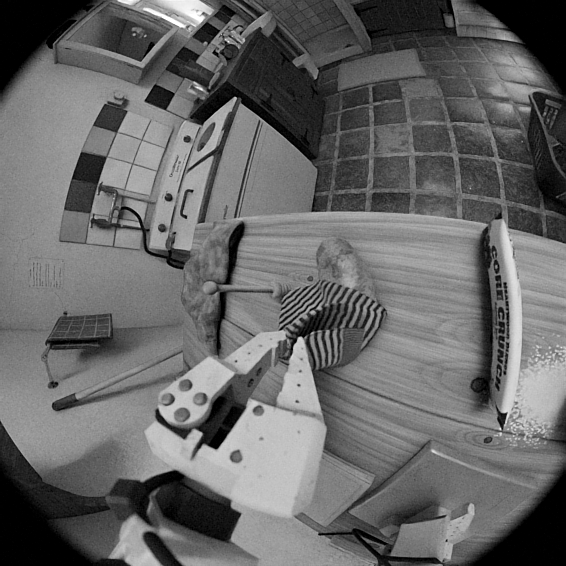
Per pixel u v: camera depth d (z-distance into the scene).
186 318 0.428
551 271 0.052
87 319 0.527
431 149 0.690
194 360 0.399
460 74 0.403
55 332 0.350
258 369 0.099
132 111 0.552
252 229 0.277
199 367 0.075
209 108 0.736
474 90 0.390
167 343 0.820
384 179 0.891
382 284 0.158
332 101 1.086
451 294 0.117
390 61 0.701
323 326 0.161
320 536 0.143
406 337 0.141
